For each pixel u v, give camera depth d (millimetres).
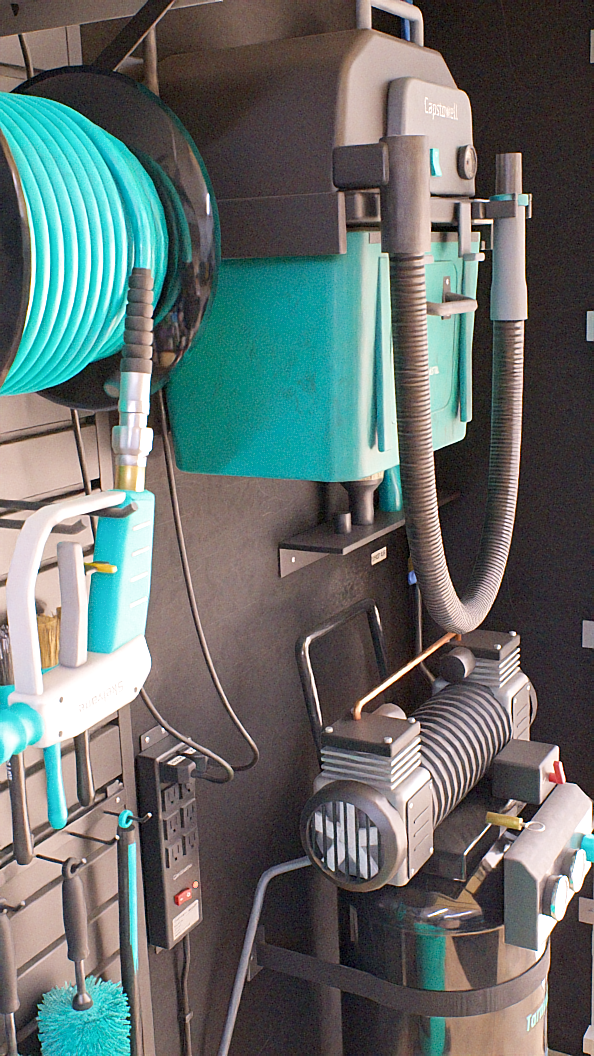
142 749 1569
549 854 1689
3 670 1241
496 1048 1756
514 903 1655
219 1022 1799
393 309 1304
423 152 1254
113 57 1133
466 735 1768
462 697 1848
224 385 1415
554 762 1792
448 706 1827
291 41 1372
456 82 2056
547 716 2220
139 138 1003
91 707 907
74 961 1351
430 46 2066
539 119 2001
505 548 1587
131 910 1471
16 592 849
